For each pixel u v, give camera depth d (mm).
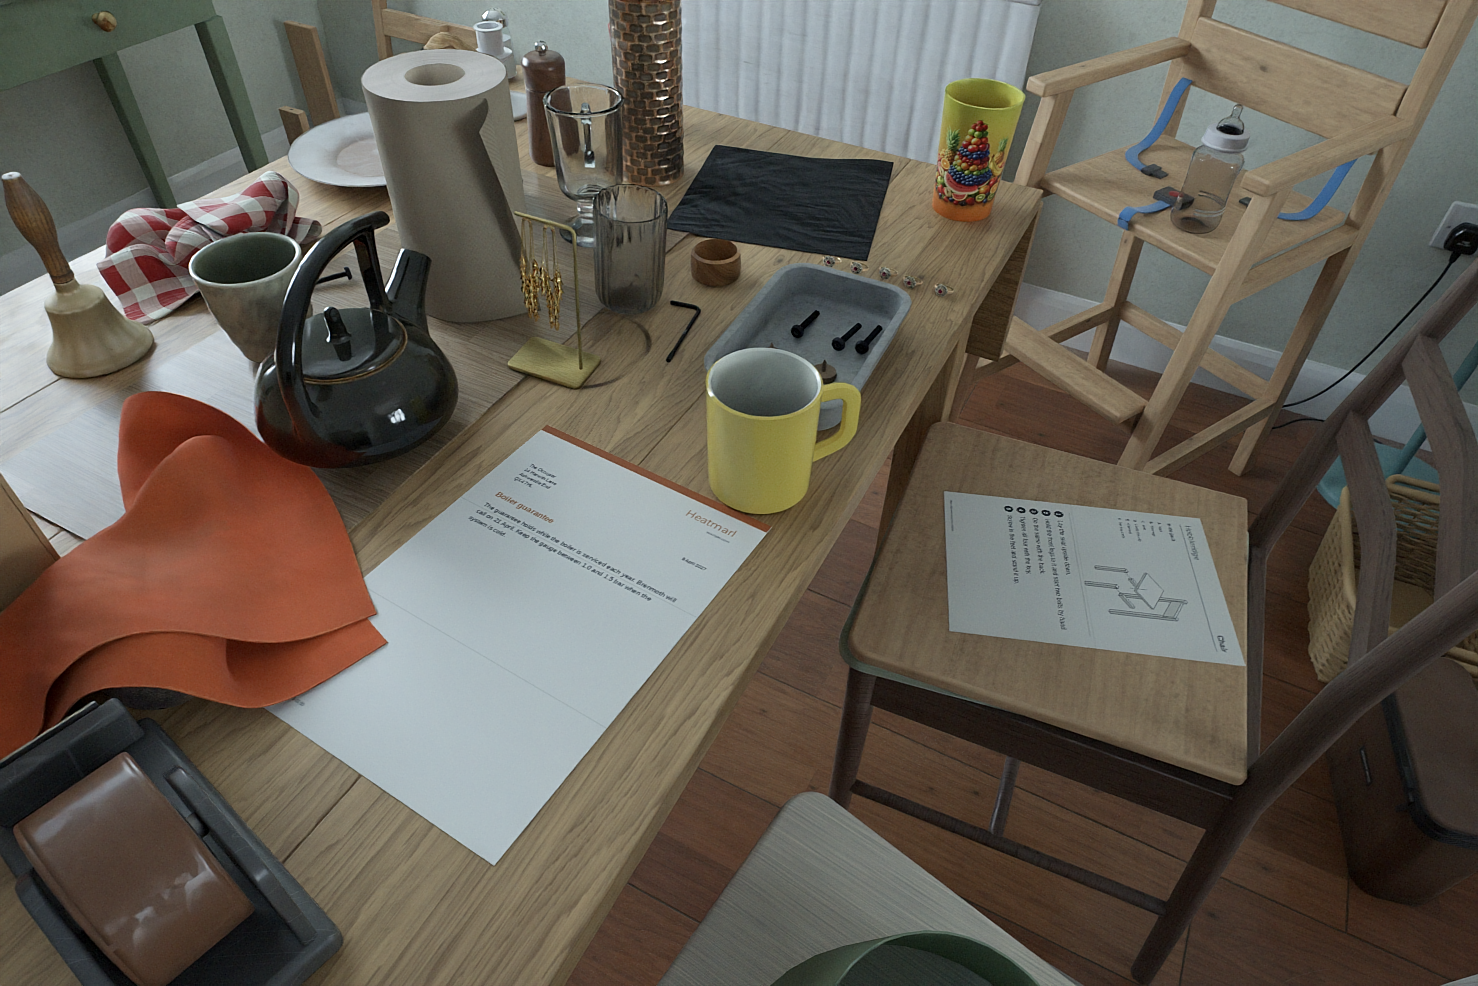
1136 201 1463
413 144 743
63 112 2117
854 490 717
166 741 528
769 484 670
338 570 644
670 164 1053
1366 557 867
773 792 1347
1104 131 1851
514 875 500
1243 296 1347
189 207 911
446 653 600
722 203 1038
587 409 779
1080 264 2039
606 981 1161
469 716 567
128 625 547
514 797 530
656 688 586
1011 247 1007
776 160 1118
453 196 774
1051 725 949
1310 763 820
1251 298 1916
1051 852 1294
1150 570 1043
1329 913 1242
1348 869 1283
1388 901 1256
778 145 1150
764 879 804
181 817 395
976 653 957
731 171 1094
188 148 2407
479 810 524
